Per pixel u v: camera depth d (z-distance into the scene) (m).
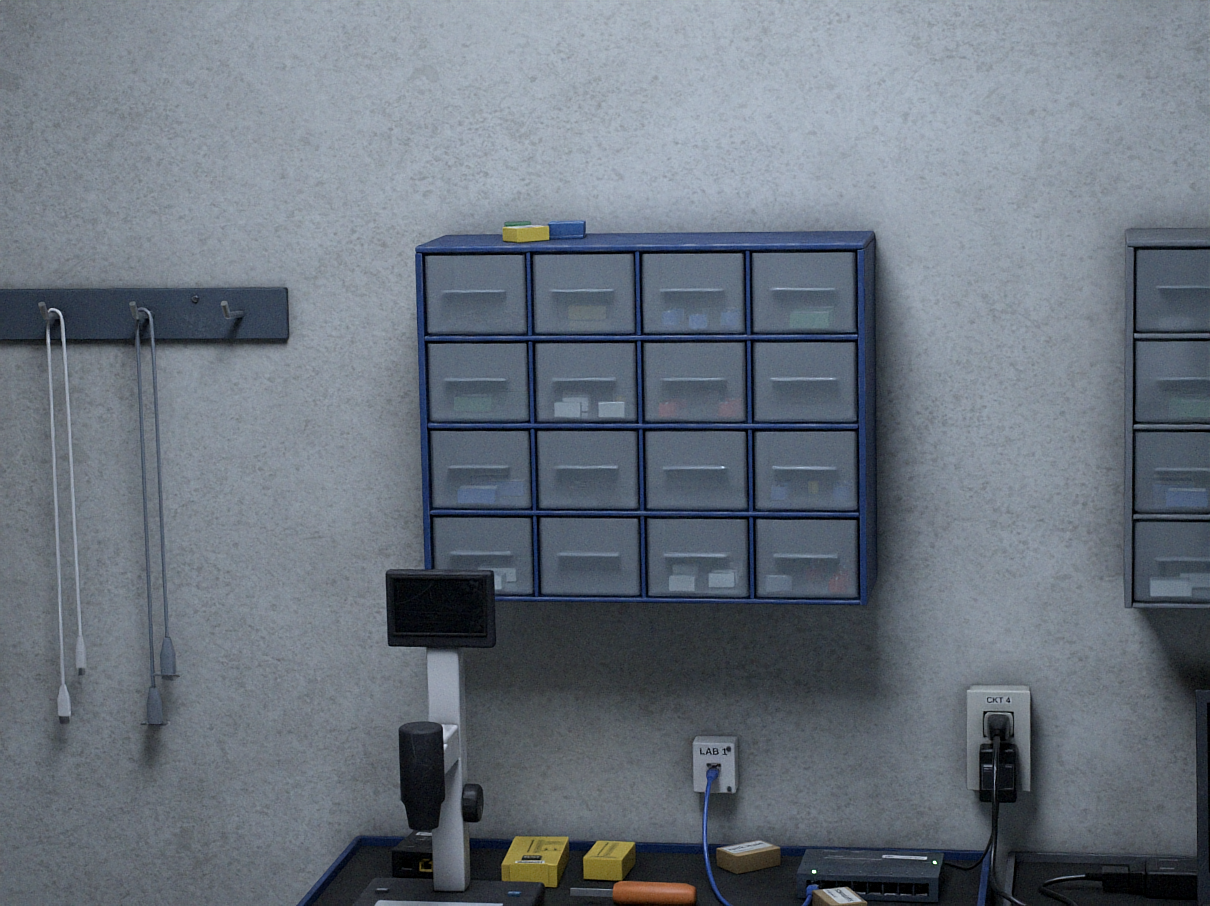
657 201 3.503
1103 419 3.460
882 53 3.436
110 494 3.667
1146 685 3.499
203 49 3.562
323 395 3.604
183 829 3.719
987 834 3.557
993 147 3.432
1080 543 3.486
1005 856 3.557
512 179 3.527
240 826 3.706
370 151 3.549
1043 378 3.463
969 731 3.498
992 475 3.490
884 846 3.579
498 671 3.622
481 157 3.529
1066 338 3.452
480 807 3.393
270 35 3.547
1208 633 3.478
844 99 3.451
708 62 3.469
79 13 3.580
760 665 3.569
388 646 3.640
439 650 3.354
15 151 3.619
